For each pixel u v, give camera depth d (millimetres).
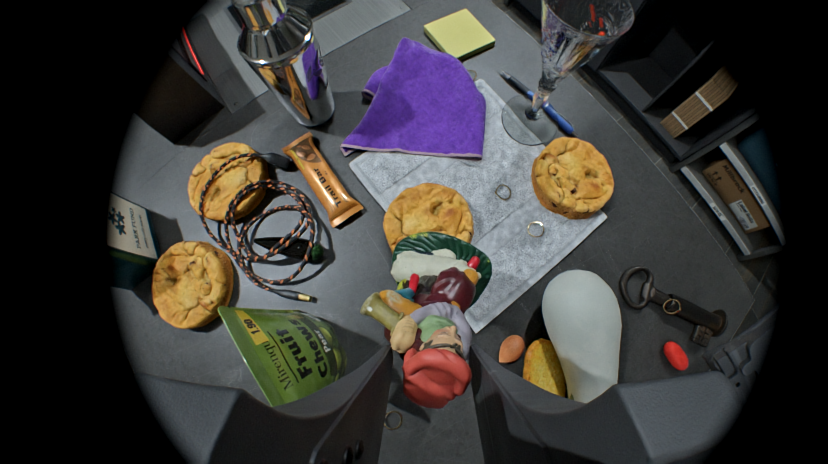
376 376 105
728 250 1383
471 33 406
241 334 194
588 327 259
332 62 393
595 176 358
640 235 368
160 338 302
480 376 115
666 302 334
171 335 304
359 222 347
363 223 347
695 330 331
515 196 362
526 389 84
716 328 322
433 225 327
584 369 271
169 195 338
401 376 315
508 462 77
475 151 357
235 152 336
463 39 403
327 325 309
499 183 364
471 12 429
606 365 266
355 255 339
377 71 378
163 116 310
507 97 398
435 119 372
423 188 335
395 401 309
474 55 410
